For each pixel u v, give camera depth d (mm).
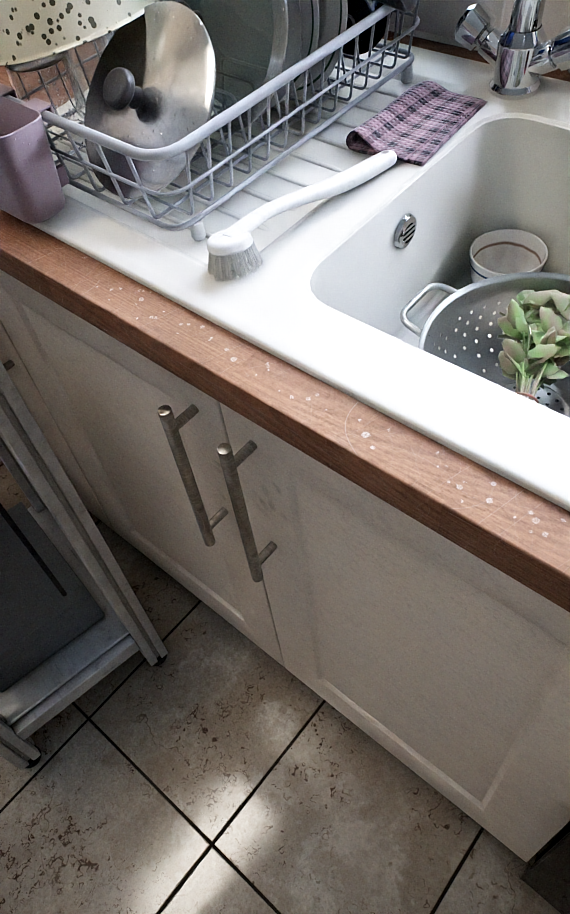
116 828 1227
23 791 1281
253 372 589
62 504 959
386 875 1142
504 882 1121
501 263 880
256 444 682
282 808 1218
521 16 742
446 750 932
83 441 1115
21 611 1221
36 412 1195
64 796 1268
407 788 1216
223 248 627
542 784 766
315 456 570
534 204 830
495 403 530
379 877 1142
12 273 764
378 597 745
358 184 708
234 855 1182
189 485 775
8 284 858
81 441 1123
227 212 730
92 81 737
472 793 980
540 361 660
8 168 670
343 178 696
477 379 547
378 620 789
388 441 529
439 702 830
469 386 543
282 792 1234
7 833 1242
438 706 842
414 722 945
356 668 960
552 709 631
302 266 655
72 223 738
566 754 674
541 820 844
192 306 641
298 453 633
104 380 875
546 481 484
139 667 1401
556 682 594
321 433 541
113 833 1223
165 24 670
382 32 794
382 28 793
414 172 728
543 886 1048
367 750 1261
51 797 1270
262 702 1332
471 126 771
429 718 893
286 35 666
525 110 777
